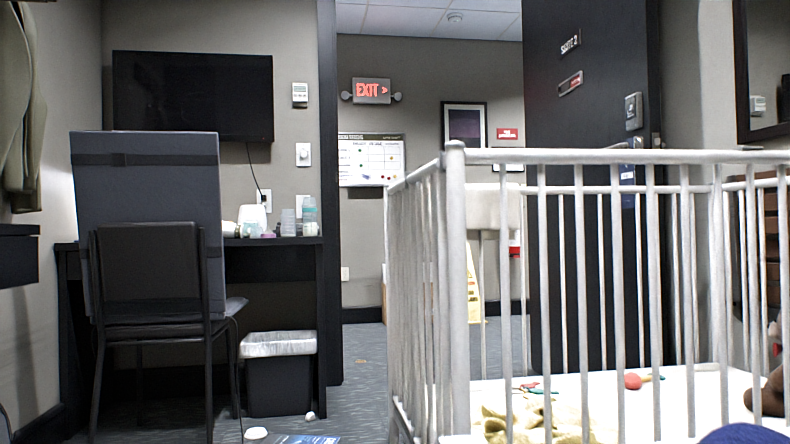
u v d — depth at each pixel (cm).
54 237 190.3
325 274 252.3
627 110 175.3
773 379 100.4
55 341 189.4
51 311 187.0
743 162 78.8
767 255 142.2
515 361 292.1
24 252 120.3
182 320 175.4
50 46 190.2
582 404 74.0
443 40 445.1
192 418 212.0
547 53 243.5
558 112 233.3
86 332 208.4
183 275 168.7
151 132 163.9
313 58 254.9
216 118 239.5
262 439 188.5
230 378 208.2
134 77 233.6
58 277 191.8
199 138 166.0
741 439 51.6
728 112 158.4
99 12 236.1
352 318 425.7
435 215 83.8
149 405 229.8
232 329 246.0
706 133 167.4
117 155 163.1
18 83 150.0
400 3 375.6
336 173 255.8
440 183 78.5
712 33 164.0
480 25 419.3
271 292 249.4
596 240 202.3
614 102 187.4
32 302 174.3
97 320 167.2
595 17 199.3
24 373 168.5
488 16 402.0
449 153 70.6
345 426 199.4
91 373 212.3
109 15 238.9
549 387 72.8
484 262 448.0
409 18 402.3
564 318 139.0
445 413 78.1
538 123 255.8
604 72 193.7
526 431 91.8
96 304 166.3
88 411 208.6
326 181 253.1
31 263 123.2
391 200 126.5
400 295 115.4
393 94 436.6
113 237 163.8
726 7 158.3
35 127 157.8
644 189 143.2
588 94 206.0
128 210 166.7
